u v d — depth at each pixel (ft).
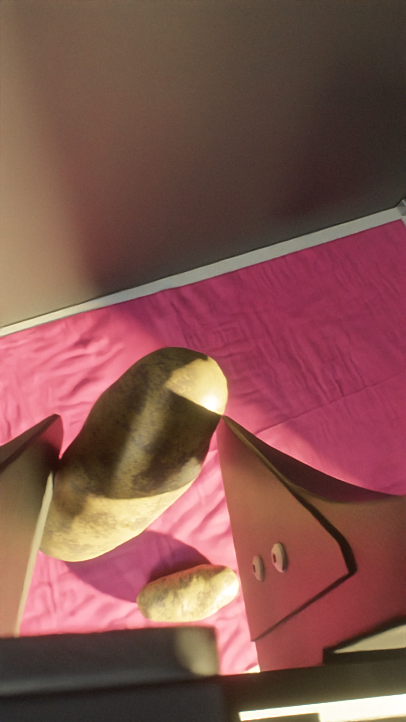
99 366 1.566
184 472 0.436
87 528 0.445
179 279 1.719
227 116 1.065
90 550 0.475
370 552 0.190
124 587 1.346
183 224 1.424
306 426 1.576
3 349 1.549
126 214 1.262
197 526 1.426
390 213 1.940
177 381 0.399
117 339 1.607
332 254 1.832
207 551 1.404
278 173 1.369
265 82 1.014
